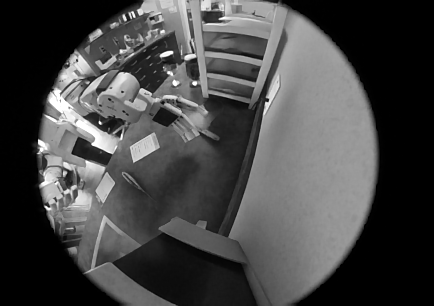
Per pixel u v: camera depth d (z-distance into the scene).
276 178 0.130
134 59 1.015
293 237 0.061
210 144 0.436
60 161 0.317
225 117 0.476
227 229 0.246
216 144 0.434
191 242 0.112
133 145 0.461
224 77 0.382
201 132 0.438
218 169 0.401
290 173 0.101
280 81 0.218
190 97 0.535
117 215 0.359
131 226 0.344
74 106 0.251
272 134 0.201
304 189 0.072
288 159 0.114
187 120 0.325
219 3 2.164
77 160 0.429
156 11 1.105
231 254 0.110
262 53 0.312
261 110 0.359
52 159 0.278
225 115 0.480
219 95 0.480
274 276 0.055
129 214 0.360
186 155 0.427
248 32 0.206
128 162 0.435
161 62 1.435
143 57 1.112
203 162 0.413
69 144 0.390
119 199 0.382
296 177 0.089
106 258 0.346
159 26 1.384
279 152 0.146
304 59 0.104
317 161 0.066
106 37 0.766
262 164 0.209
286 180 0.105
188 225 0.166
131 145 0.463
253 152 0.309
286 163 0.117
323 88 0.068
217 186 0.381
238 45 0.341
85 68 0.865
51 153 0.292
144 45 1.063
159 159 0.429
